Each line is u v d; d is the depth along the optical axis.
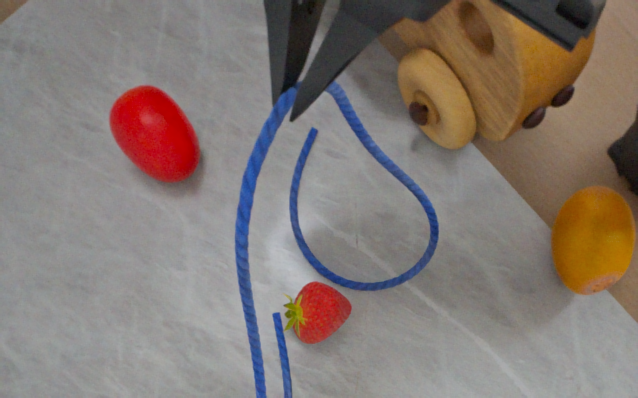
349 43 0.285
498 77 0.468
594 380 0.565
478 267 0.570
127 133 0.530
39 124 0.576
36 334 0.566
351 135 0.576
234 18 0.582
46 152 0.575
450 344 0.567
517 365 0.566
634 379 0.565
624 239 0.521
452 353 0.566
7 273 0.569
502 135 0.512
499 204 0.573
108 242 0.571
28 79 0.578
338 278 0.564
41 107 0.577
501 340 0.567
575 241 0.523
